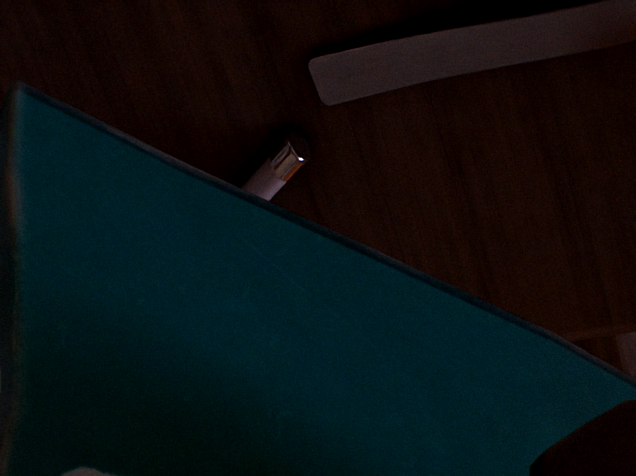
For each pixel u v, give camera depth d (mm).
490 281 366
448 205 357
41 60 359
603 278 358
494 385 112
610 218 349
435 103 343
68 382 98
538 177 347
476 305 117
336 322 110
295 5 337
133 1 345
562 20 317
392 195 358
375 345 110
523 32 322
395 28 335
